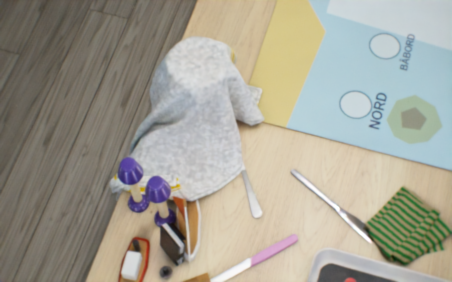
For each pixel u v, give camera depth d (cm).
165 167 148.8
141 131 151.8
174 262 143.1
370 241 145.0
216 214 148.1
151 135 147.1
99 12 261.5
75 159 236.3
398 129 155.5
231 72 141.1
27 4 263.2
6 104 245.3
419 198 148.8
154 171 149.2
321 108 157.9
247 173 152.0
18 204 229.6
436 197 149.4
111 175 233.7
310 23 167.6
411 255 143.3
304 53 164.0
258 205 148.4
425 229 144.2
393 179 151.2
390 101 158.5
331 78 161.1
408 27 166.9
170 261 143.9
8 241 224.3
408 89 159.8
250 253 144.5
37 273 219.9
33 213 228.3
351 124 156.1
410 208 146.9
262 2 171.0
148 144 147.9
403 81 160.7
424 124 156.0
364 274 141.8
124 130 240.8
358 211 148.2
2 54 254.0
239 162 150.9
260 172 152.1
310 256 144.1
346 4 169.8
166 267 140.1
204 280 141.3
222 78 139.0
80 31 258.0
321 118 156.8
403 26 167.0
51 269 220.4
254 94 159.0
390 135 154.9
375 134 155.1
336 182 151.0
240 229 146.6
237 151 150.0
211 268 143.2
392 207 146.8
